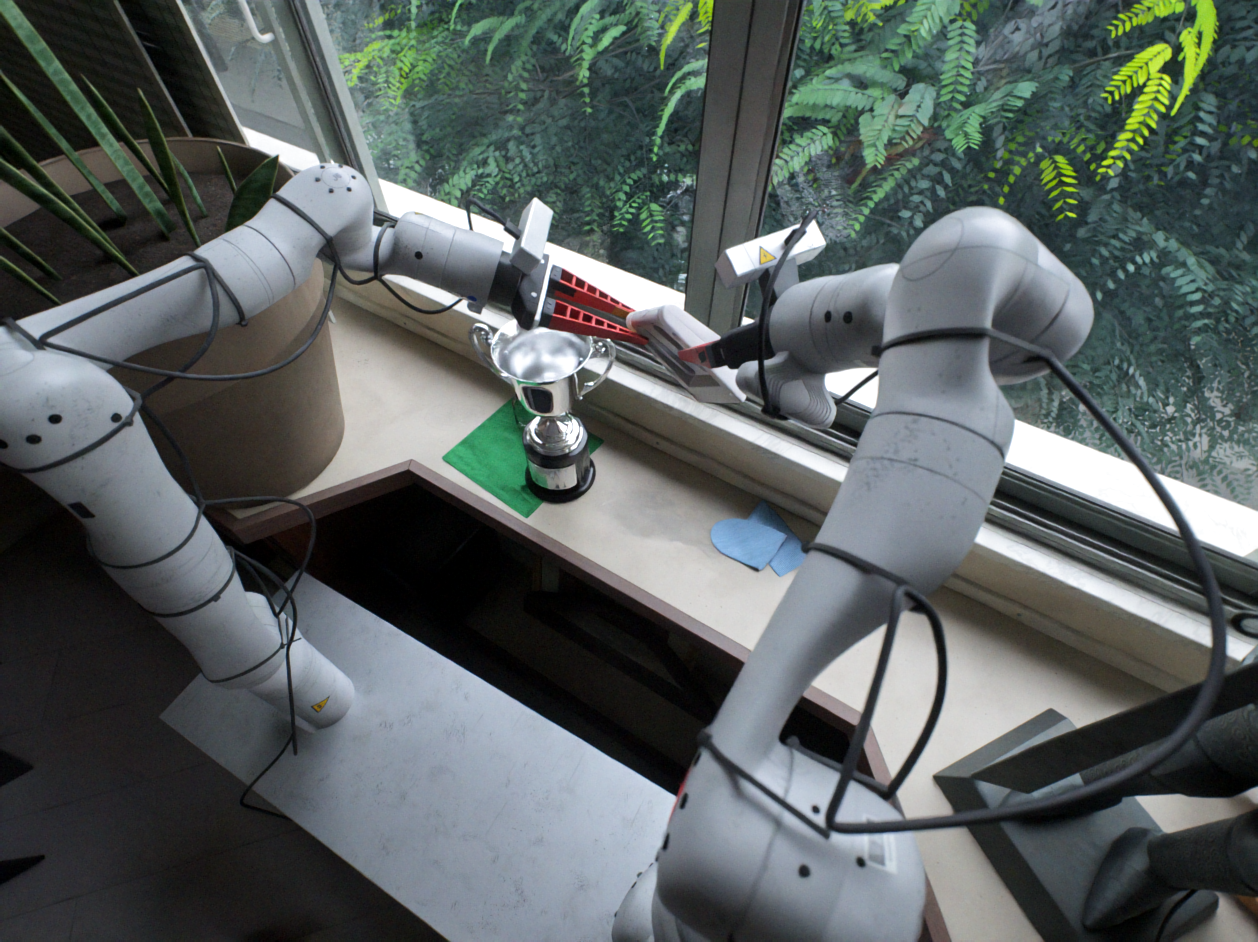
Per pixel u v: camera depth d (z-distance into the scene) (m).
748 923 0.255
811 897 0.251
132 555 0.554
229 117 0.969
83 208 0.897
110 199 0.857
